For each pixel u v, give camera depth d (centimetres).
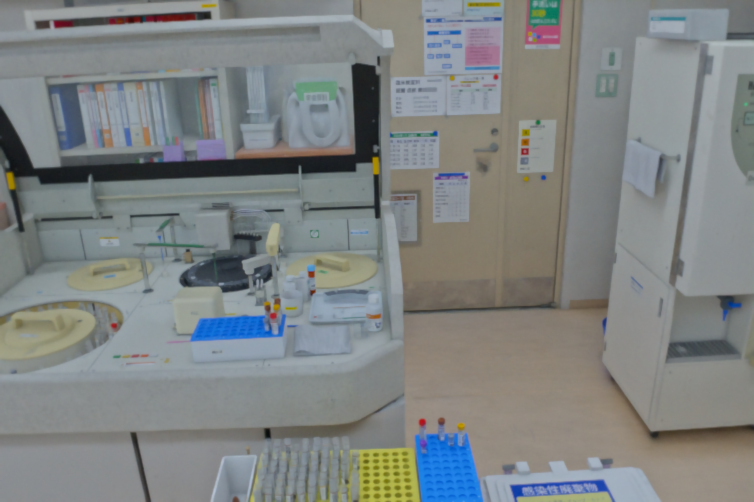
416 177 351.4
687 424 250.7
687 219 217.0
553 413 278.8
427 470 131.1
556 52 329.2
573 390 295.4
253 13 313.6
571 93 335.9
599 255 365.9
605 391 293.5
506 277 374.6
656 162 225.6
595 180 349.7
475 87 334.6
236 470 140.7
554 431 266.5
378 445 161.1
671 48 222.3
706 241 212.6
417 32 323.9
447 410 283.9
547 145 346.9
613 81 329.1
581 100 333.6
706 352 245.9
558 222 363.2
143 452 160.1
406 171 350.0
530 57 329.8
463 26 323.4
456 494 123.6
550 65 331.6
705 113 201.9
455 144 345.4
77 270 211.7
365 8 319.0
